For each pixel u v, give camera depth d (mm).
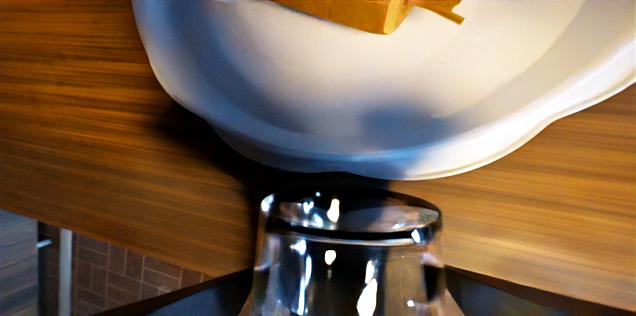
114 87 166
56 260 1450
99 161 180
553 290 112
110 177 179
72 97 178
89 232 194
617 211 102
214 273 165
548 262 111
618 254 104
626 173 99
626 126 97
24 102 193
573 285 110
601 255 106
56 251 1437
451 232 121
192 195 161
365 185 129
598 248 105
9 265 1218
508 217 113
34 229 1276
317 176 135
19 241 1230
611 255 105
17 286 1272
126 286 1315
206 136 151
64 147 188
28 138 198
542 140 105
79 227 197
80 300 1442
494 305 58
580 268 108
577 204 105
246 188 149
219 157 151
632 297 105
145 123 163
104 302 1385
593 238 105
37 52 181
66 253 1405
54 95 183
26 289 1314
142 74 158
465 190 116
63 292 1469
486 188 114
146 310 52
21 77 190
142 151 167
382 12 68
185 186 161
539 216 110
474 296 65
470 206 117
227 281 76
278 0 85
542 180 107
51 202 202
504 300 55
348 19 76
